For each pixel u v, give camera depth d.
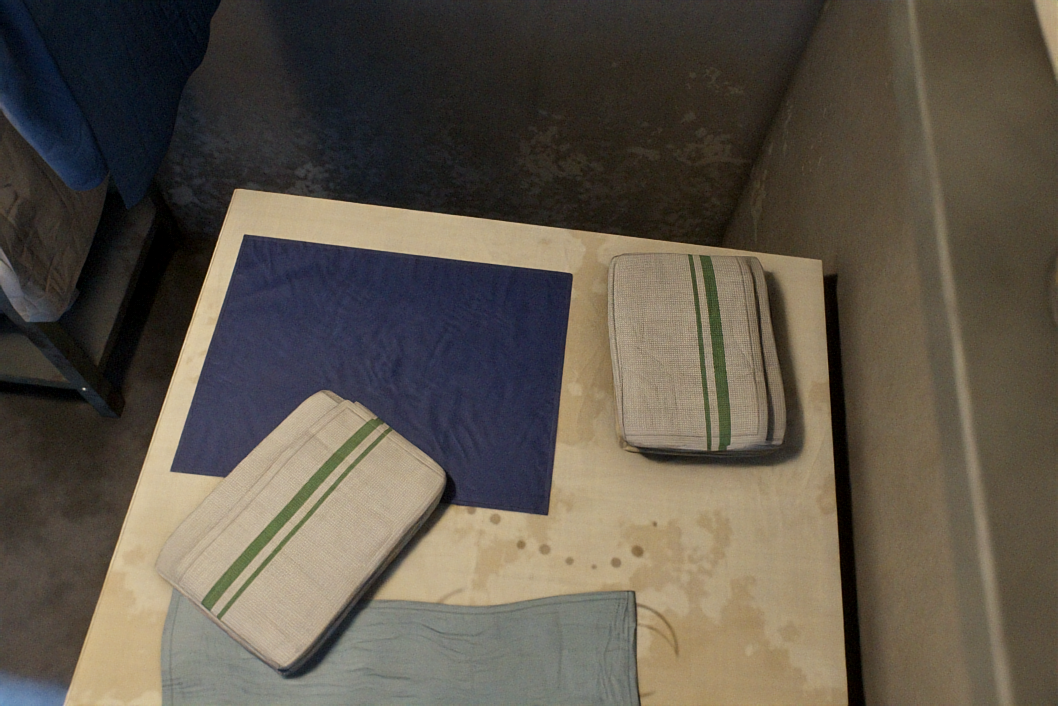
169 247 1.857
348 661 0.749
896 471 0.788
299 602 0.742
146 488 0.807
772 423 0.841
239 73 1.423
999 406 0.336
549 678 0.755
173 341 1.756
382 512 0.784
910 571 0.737
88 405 1.681
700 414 0.835
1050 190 0.388
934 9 0.438
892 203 0.872
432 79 1.393
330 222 0.958
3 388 1.684
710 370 0.855
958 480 0.332
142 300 1.794
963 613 0.317
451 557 0.798
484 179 1.600
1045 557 0.309
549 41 1.302
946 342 0.355
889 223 0.873
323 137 1.541
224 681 0.735
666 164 1.516
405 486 0.798
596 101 1.400
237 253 0.931
